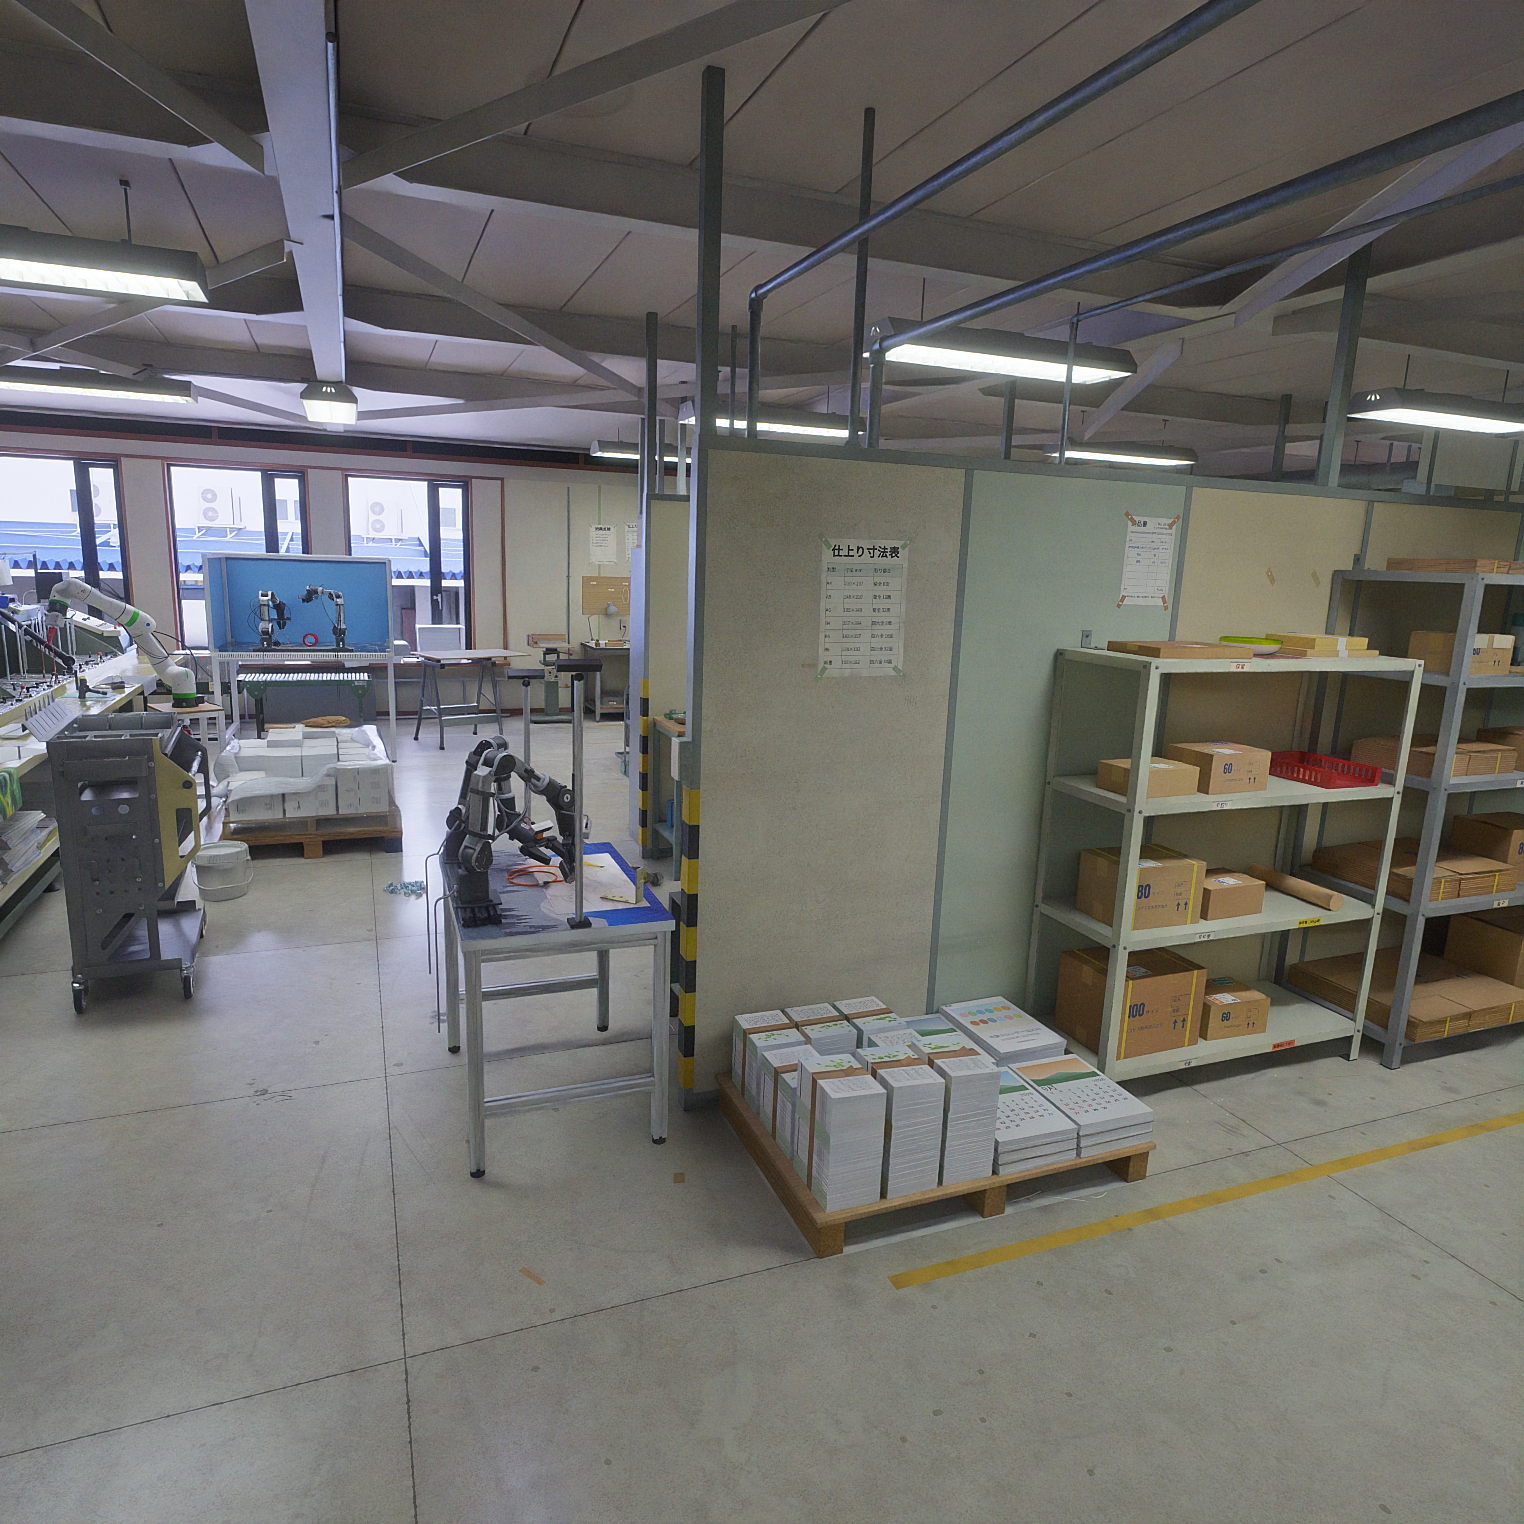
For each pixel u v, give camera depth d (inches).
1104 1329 94.42
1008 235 153.59
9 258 137.11
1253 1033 144.01
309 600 326.61
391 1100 129.03
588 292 198.15
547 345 200.12
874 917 133.76
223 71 110.38
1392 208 114.60
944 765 132.94
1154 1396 86.93
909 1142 104.63
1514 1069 148.26
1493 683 137.91
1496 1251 107.52
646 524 220.31
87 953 150.32
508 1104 113.33
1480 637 139.66
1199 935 132.19
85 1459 77.35
